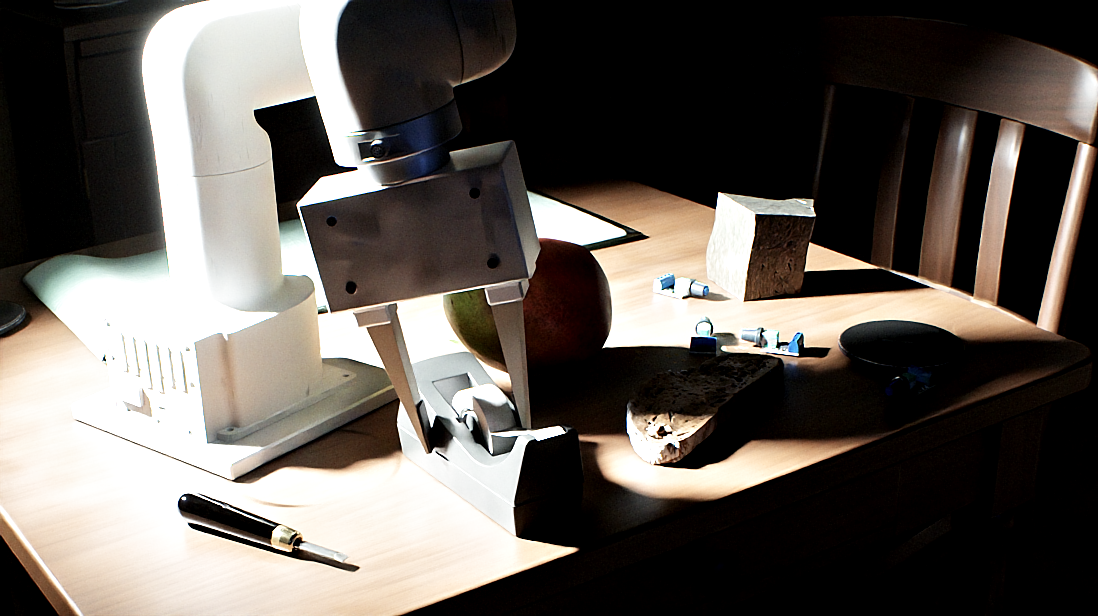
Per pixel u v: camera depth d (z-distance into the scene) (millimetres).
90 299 1287
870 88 1667
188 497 949
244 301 1046
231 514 931
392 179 869
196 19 970
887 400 1078
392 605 859
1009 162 1543
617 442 1036
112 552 930
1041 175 4289
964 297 1631
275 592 878
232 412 1039
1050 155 4492
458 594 869
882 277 1313
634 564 936
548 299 1069
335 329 1254
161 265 1413
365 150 854
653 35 6405
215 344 1015
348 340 1230
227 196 1011
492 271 886
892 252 1699
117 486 1012
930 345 1151
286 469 1022
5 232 2904
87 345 1233
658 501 956
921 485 1135
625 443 1034
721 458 1006
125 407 1085
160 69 973
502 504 921
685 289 1279
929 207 1645
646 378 1132
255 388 1041
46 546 941
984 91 1551
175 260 1044
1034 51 1488
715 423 1033
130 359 1056
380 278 900
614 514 944
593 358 1171
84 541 944
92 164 2499
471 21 835
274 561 911
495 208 867
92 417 1095
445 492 981
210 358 1015
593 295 1088
